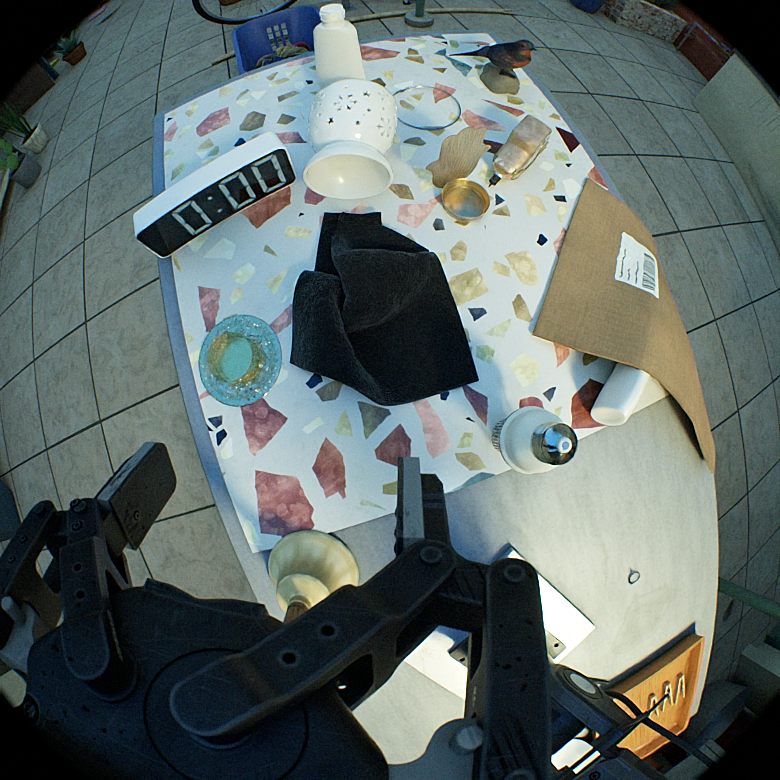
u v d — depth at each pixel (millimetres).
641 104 1227
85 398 1118
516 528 321
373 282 293
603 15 1298
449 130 338
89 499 87
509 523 321
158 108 1195
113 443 1109
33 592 58
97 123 1198
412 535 88
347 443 320
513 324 327
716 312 1161
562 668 201
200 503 1104
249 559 317
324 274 301
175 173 334
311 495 317
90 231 1155
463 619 78
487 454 320
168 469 125
